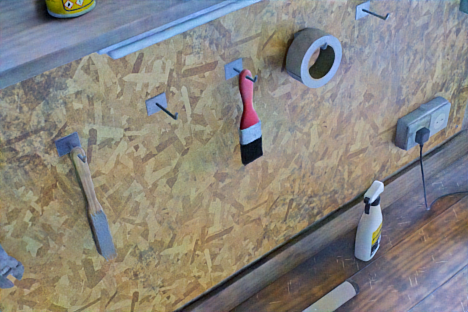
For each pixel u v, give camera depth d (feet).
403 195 6.457
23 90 3.243
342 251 5.952
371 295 5.547
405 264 5.788
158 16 2.805
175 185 4.302
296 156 4.997
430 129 5.819
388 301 5.488
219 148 4.389
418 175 6.439
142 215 4.250
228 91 4.162
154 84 3.749
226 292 5.329
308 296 5.580
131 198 4.106
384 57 5.059
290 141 4.851
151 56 3.632
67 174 3.687
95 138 3.681
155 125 3.917
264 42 4.139
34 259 3.859
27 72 2.552
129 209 4.146
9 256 3.566
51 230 3.826
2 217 3.559
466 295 5.494
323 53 4.414
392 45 5.044
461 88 6.109
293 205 5.324
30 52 2.588
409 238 6.025
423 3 5.017
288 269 5.775
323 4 4.305
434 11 5.168
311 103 4.774
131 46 2.974
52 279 4.036
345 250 5.959
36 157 3.496
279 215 5.269
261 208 5.059
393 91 5.392
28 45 2.634
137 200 4.150
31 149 3.450
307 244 5.760
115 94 3.611
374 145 5.645
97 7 2.866
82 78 3.423
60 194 3.730
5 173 3.426
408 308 5.421
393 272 5.726
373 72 5.070
